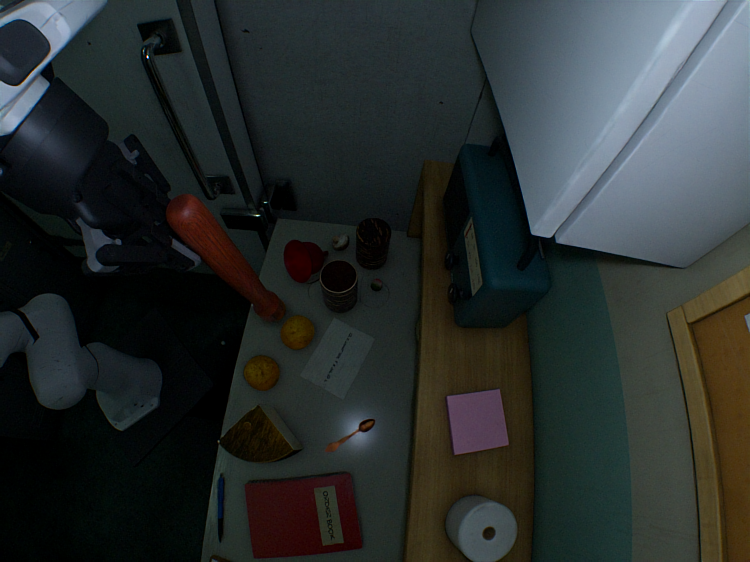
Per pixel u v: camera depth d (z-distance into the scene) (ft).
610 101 0.344
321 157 2.333
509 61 0.718
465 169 1.342
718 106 0.267
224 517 1.592
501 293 1.090
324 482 1.733
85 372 1.511
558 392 1.123
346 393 2.047
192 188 2.307
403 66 1.629
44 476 3.220
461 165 1.395
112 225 0.547
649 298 0.728
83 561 2.757
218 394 3.997
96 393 2.135
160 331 2.682
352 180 2.535
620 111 0.330
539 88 0.558
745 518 0.304
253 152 2.300
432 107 1.860
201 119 1.712
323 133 2.125
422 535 1.018
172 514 3.371
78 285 4.144
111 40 1.176
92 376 1.609
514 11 0.664
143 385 2.217
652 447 0.614
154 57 1.308
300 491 1.694
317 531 1.584
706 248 0.521
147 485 3.506
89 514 3.121
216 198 2.204
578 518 0.808
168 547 3.133
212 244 0.814
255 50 1.564
